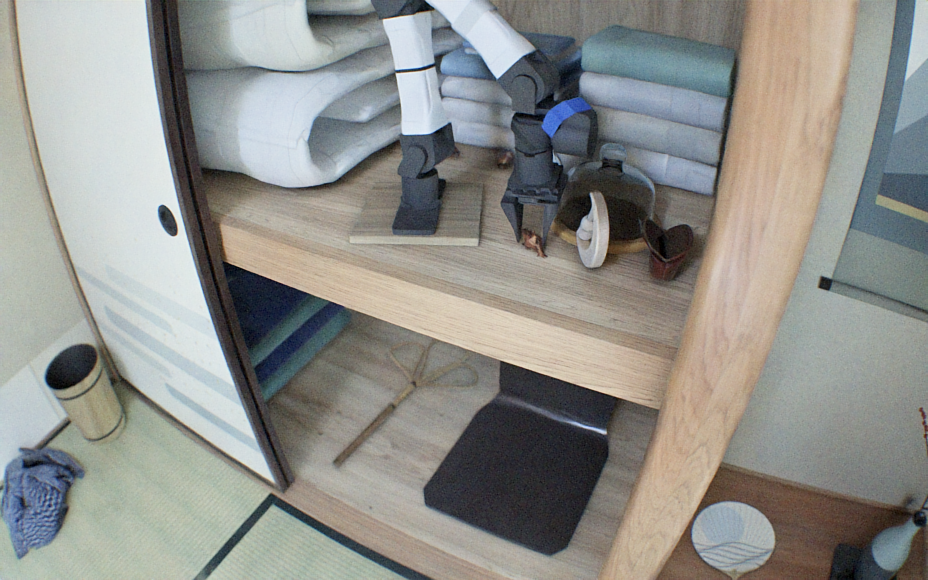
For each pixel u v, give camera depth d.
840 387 1.086
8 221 1.150
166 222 0.950
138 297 1.189
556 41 1.194
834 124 0.385
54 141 1.064
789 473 1.273
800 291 1.031
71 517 1.173
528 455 1.493
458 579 1.192
